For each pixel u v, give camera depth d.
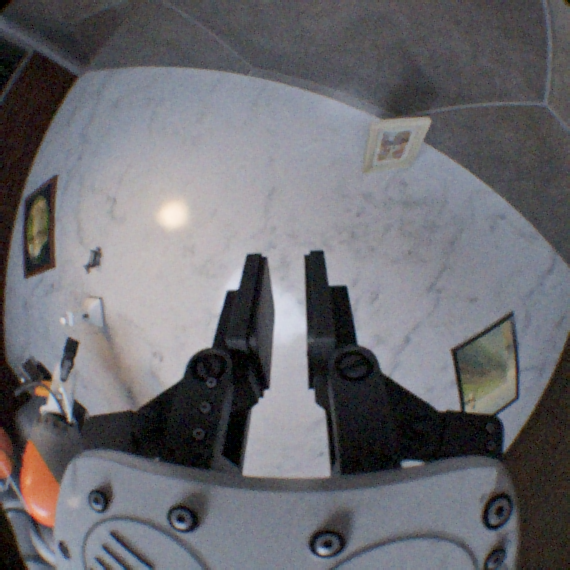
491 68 0.169
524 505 0.569
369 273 0.499
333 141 0.480
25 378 0.278
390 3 0.155
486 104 0.243
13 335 0.637
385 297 0.500
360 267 0.500
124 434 0.053
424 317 0.496
